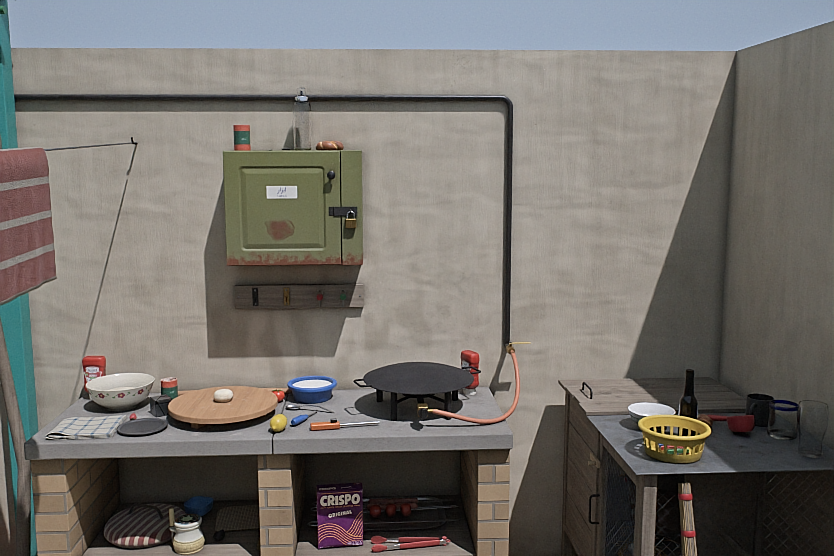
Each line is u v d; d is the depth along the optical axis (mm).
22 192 1907
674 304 3111
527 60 2947
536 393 3132
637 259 3077
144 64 2875
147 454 2517
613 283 3086
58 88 2870
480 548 2656
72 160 2909
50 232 2077
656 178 3036
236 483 3117
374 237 3010
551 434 3160
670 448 2305
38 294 2971
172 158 2927
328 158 2790
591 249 3062
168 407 2682
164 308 3004
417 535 2819
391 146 2965
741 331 2965
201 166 2937
